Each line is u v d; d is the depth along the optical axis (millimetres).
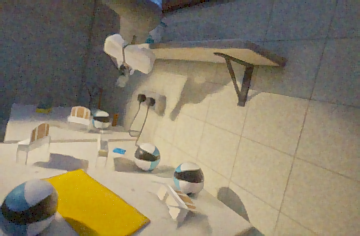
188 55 688
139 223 428
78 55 2130
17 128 825
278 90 541
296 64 513
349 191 408
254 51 441
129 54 728
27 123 906
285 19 548
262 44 593
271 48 570
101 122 1011
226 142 653
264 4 602
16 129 813
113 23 1637
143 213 469
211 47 497
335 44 454
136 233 406
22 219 320
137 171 669
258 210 546
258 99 583
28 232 326
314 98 473
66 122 1037
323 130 453
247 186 578
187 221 472
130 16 546
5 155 601
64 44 2034
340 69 442
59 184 507
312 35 492
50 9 1912
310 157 466
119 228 404
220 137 674
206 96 745
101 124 1013
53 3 1917
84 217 414
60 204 437
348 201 408
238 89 592
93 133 954
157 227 434
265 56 471
